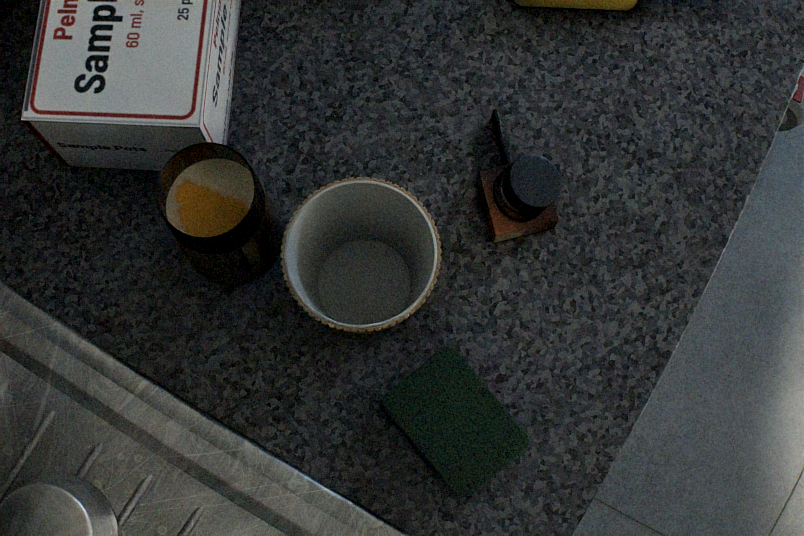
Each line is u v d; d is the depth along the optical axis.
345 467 0.769
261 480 0.771
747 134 0.803
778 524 1.501
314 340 0.800
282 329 0.806
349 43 0.868
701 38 0.832
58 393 0.815
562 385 0.766
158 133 0.764
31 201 0.861
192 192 0.734
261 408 0.790
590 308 0.780
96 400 0.804
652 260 0.785
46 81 0.769
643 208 0.797
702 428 1.571
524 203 0.754
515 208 0.766
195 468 0.781
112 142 0.793
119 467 0.792
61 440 0.804
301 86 0.862
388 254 0.809
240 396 0.794
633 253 0.788
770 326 1.603
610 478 1.569
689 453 1.562
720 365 1.597
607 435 0.750
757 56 0.821
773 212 1.658
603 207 0.802
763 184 1.674
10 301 0.834
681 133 0.811
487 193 0.794
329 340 0.799
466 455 0.730
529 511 0.741
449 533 0.744
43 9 0.787
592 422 0.755
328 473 0.769
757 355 1.592
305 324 0.805
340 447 0.774
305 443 0.778
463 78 0.847
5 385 0.821
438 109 0.842
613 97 0.827
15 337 0.826
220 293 0.820
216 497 0.777
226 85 0.838
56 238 0.849
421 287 0.726
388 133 0.841
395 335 0.794
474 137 0.832
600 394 0.760
